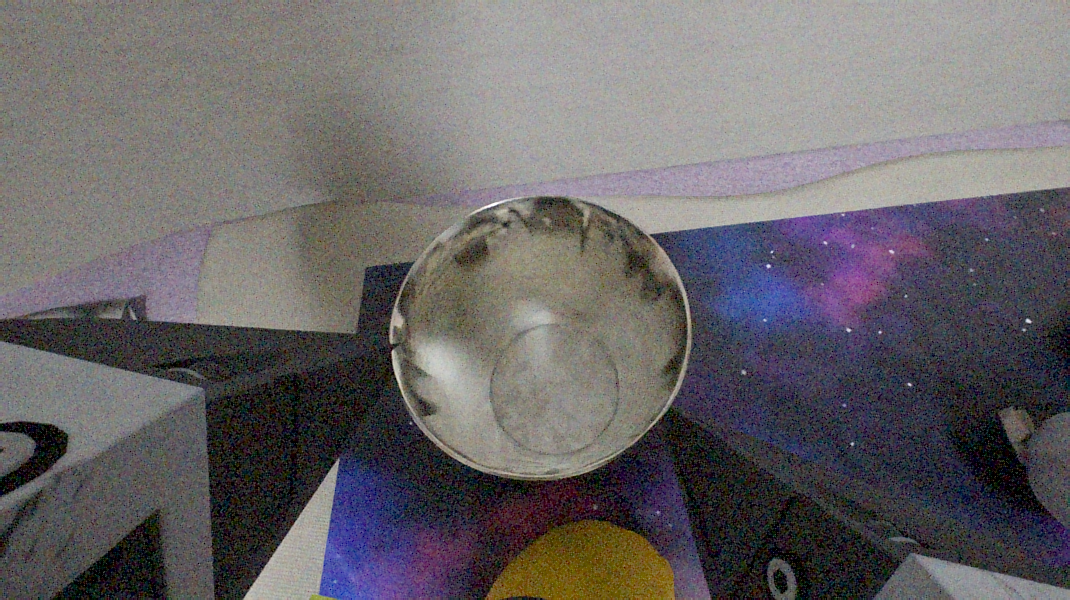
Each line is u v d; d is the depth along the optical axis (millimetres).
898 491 143
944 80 241
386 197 299
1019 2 200
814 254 188
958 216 190
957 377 159
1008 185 196
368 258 211
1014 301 170
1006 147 207
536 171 286
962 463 145
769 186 210
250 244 222
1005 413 146
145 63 194
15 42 180
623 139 264
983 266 178
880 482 145
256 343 60
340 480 162
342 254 213
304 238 220
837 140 281
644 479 152
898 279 179
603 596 97
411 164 270
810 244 191
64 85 201
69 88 202
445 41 195
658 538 143
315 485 65
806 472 66
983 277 176
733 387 164
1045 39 221
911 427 152
